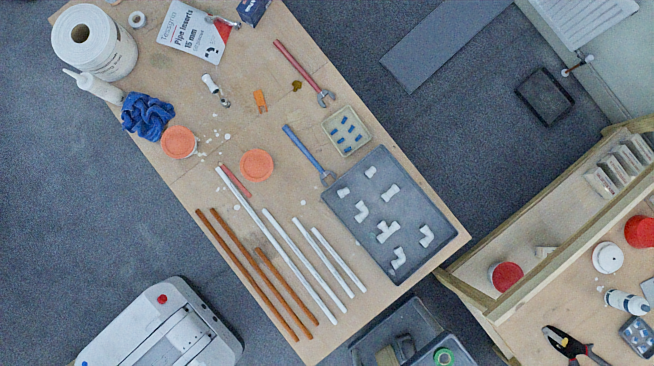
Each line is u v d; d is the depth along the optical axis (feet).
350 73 7.499
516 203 7.372
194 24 4.375
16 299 7.307
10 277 7.327
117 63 4.211
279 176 4.448
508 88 7.477
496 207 7.369
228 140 4.469
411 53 7.482
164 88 4.500
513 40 7.522
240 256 4.406
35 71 7.522
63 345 7.263
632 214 4.416
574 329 4.355
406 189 4.427
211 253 7.342
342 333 4.362
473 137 7.434
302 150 4.411
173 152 4.252
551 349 4.346
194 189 4.444
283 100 4.490
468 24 7.505
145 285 7.317
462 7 7.523
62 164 7.431
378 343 6.794
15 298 7.308
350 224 4.410
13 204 7.396
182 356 6.034
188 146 4.255
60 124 7.468
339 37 7.533
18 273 7.331
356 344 6.646
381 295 4.381
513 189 7.385
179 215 7.378
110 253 7.347
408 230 4.405
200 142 4.469
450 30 7.502
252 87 4.498
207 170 4.453
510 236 6.632
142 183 7.409
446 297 7.292
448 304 7.286
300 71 4.455
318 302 4.332
